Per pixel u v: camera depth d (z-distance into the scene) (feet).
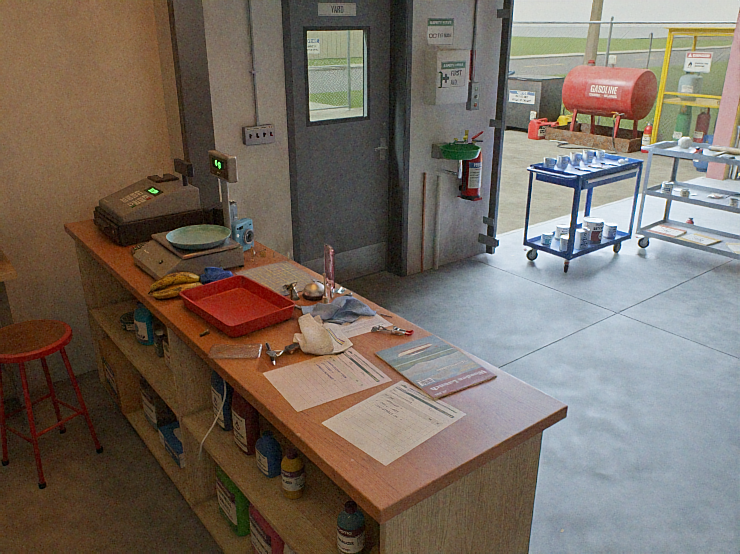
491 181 16.925
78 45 10.138
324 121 13.978
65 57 10.075
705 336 13.098
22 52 9.699
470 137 16.221
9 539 7.996
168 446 8.958
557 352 12.479
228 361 5.843
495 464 4.874
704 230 18.155
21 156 10.105
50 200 10.558
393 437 4.765
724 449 9.643
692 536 8.017
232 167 7.778
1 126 9.816
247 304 6.997
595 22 34.685
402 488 4.248
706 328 13.439
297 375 5.603
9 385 10.340
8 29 9.504
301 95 13.448
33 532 8.105
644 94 31.281
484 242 17.433
